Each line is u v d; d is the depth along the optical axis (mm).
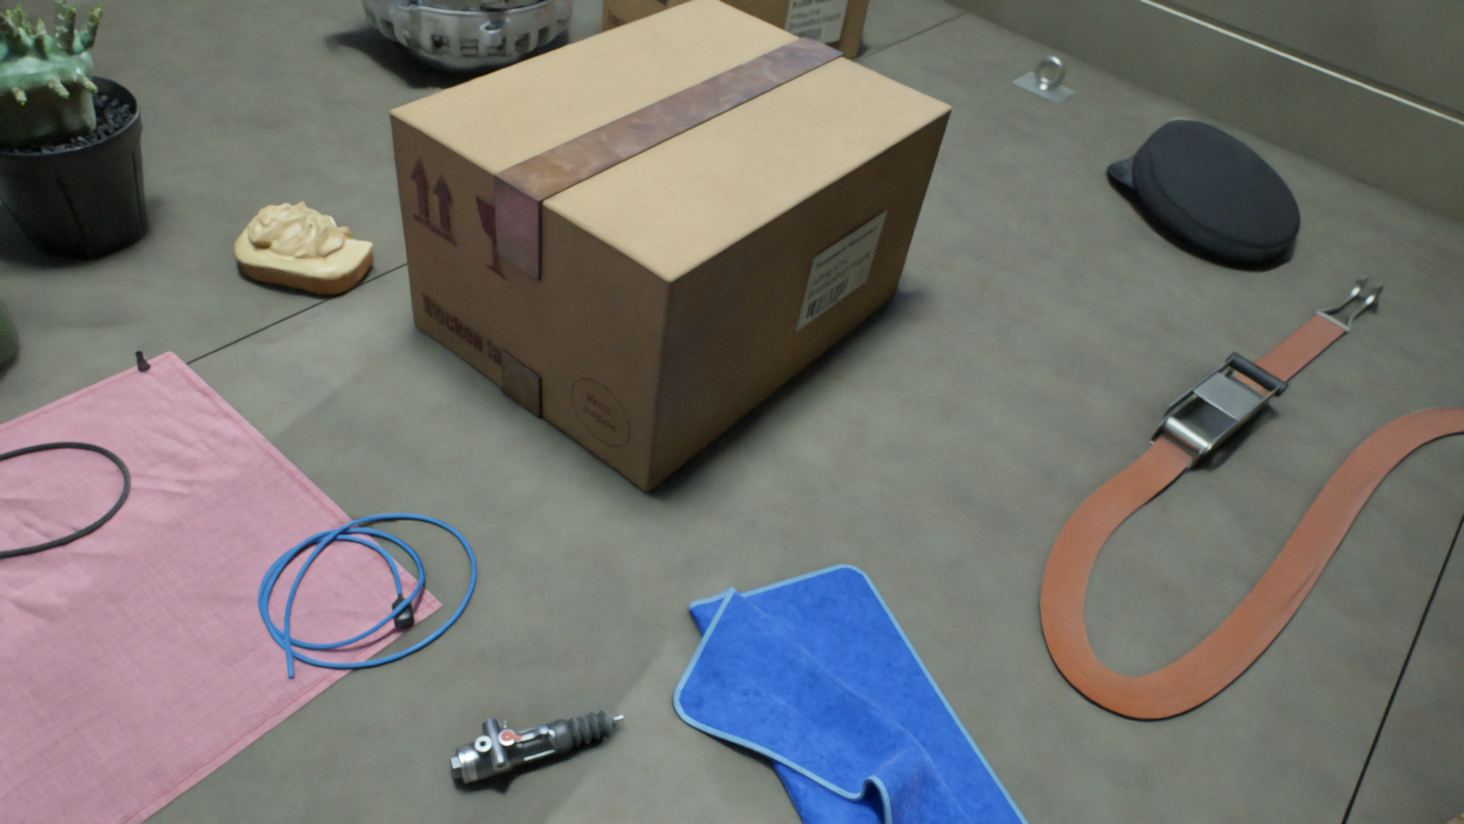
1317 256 1241
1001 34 1614
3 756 610
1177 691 748
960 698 726
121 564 715
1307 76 1388
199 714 644
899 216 946
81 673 653
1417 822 702
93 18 858
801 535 816
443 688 680
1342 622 824
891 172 874
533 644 713
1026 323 1062
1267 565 858
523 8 1200
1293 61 1390
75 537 722
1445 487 961
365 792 623
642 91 853
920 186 950
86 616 683
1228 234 1168
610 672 705
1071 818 671
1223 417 990
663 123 815
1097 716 730
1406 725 759
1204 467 937
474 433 849
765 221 736
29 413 802
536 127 789
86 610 686
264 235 931
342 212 1047
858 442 901
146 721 636
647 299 696
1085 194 1276
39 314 884
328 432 829
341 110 1191
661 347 713
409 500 790
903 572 802
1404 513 927
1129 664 766
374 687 674
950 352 1010
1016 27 1624
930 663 744
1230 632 795
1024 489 886
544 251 744
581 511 804
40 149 878
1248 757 722
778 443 887
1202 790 698
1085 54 1572
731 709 689
